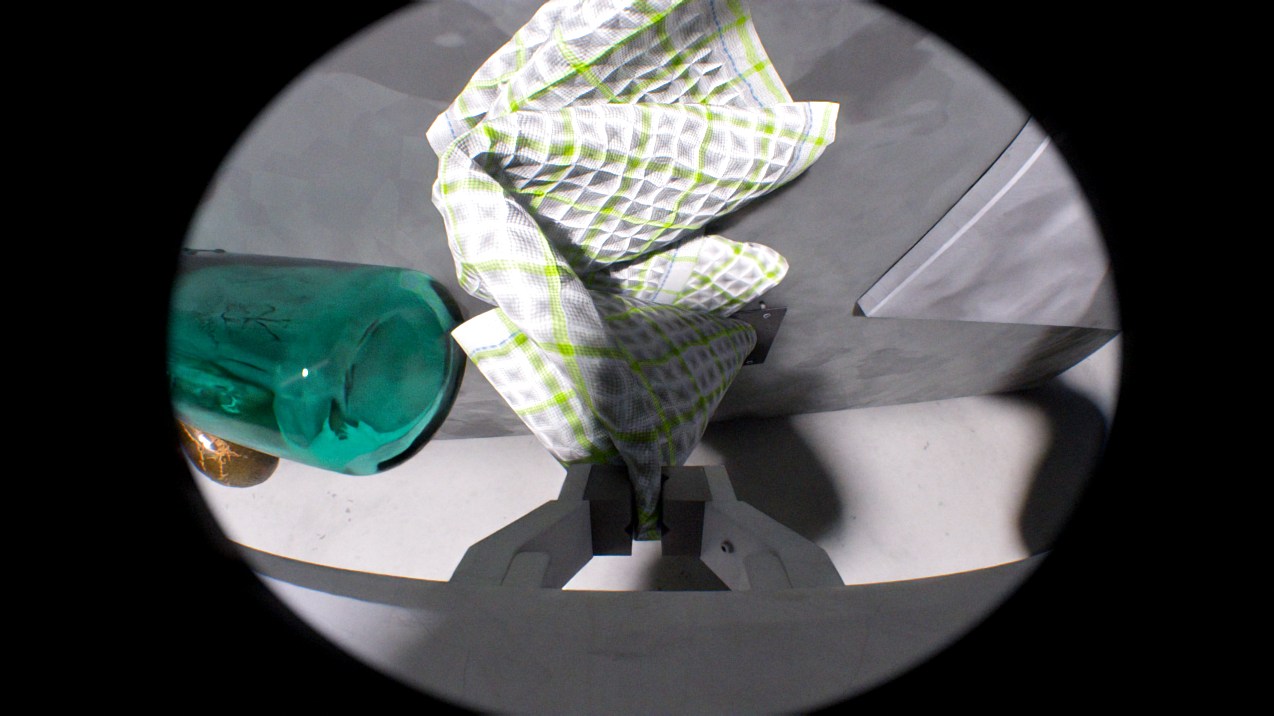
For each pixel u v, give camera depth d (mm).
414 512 343
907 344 293
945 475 395
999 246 172
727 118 108
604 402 81
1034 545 344
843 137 132
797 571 57
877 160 142
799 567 58
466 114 105
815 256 191
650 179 110
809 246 184
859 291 222
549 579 59
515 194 106
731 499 79
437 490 357
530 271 78
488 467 375
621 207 117
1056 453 415
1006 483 391
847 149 137
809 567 58
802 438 415
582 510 77
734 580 73
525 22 91
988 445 420
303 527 322
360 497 346
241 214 128
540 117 88
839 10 92
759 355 258
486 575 56
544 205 113
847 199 159
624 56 86
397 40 88
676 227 130
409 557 318
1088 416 451
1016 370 385
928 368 344
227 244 139
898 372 343
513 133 84
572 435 100
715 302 182
